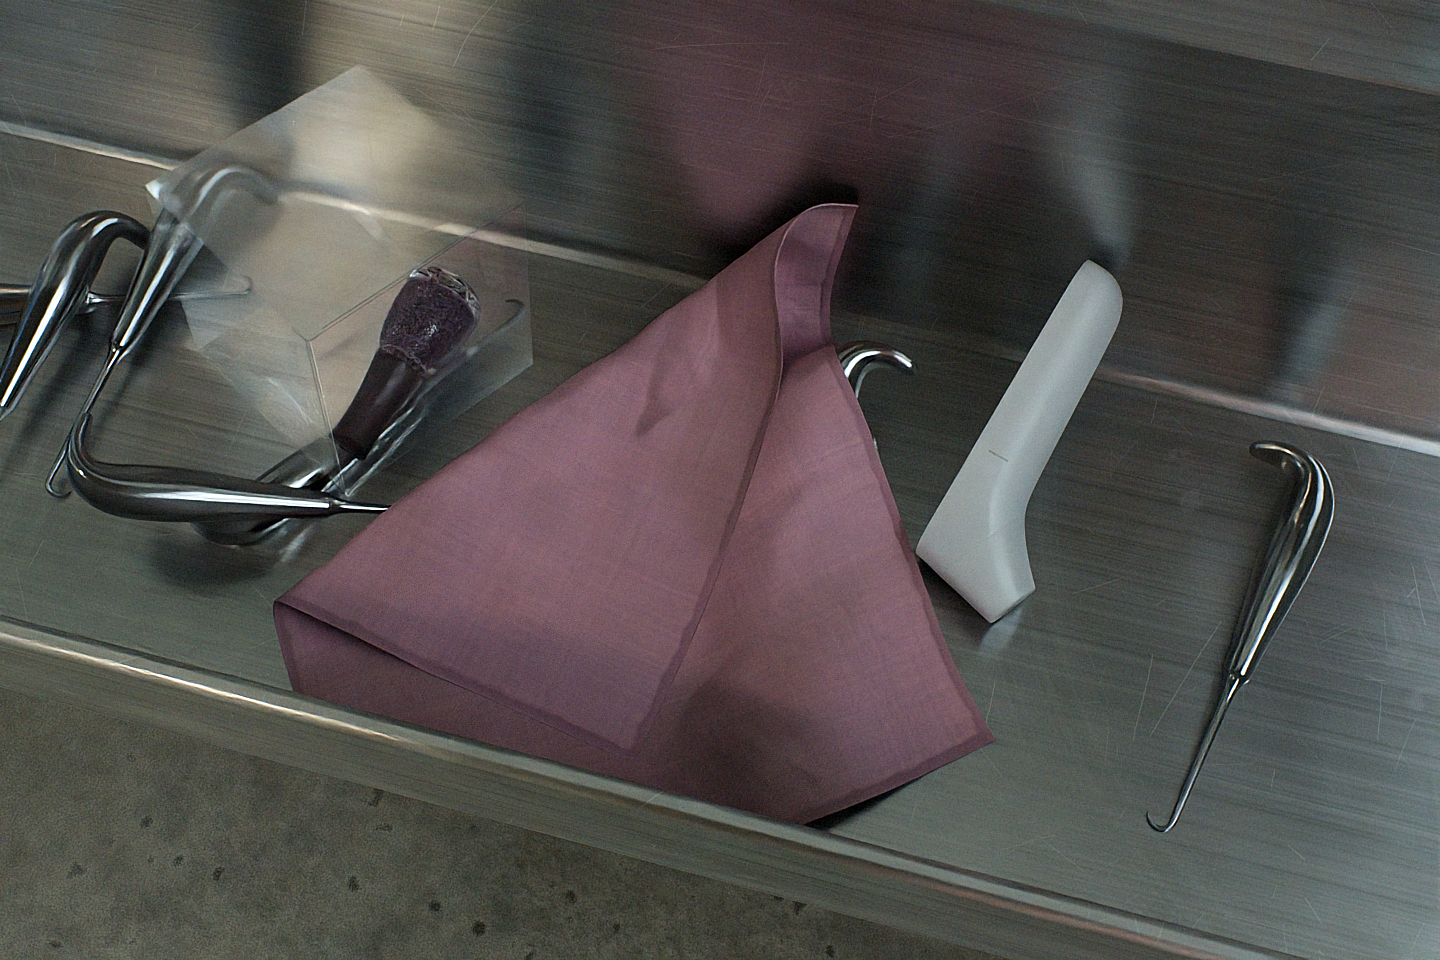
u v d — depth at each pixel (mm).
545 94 660
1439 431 690
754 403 672
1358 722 644
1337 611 664
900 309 716
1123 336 692
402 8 640
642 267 734
